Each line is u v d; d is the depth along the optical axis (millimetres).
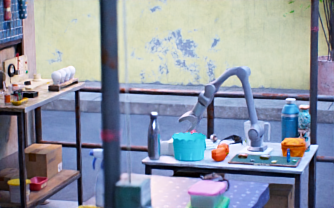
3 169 5677
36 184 5487
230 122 9003
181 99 9523
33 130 6307
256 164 5056
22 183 5168
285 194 5218
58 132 8647
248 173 5045
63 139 8351
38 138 6275
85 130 8720
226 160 5180
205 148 5248
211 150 5422
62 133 8602
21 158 5143
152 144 5180
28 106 5119
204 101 5422
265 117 9061
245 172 5049
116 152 2365
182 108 9290
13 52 5968
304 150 5239
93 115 9433
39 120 6257
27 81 5759
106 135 2355
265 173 5018
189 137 5325
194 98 9571
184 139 5146
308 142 5349
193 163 5122
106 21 2301
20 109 5074
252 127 5311
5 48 5857
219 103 9276
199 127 8790
